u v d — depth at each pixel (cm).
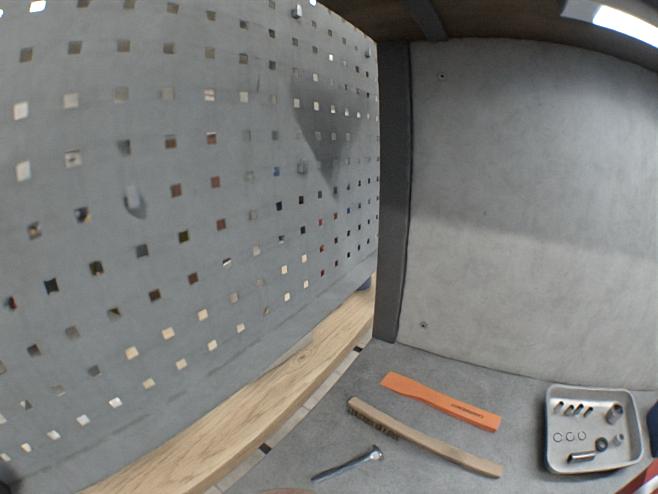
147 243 16.7
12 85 5.8
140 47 12.7
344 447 22.2
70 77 9.3
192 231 19.9
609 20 5.4
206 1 15.4
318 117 31.0
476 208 26.8
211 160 20.3
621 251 16.0
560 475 10.6
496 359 28.9
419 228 31.7
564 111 17.4
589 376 19.5
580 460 10.2
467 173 26.3
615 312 17.0
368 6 17.8
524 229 23.8
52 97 8.7
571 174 18.9
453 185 27.7
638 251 14.2
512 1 11.7
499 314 27.7
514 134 21.8
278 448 22.1
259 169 24.9
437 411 25.2
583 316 20.2
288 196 29.0
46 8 5.3
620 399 13.5
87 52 9.6
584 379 20.1
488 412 22.4
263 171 25.3
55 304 10.8
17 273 8.3
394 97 27.9
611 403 14.5
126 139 14.0
